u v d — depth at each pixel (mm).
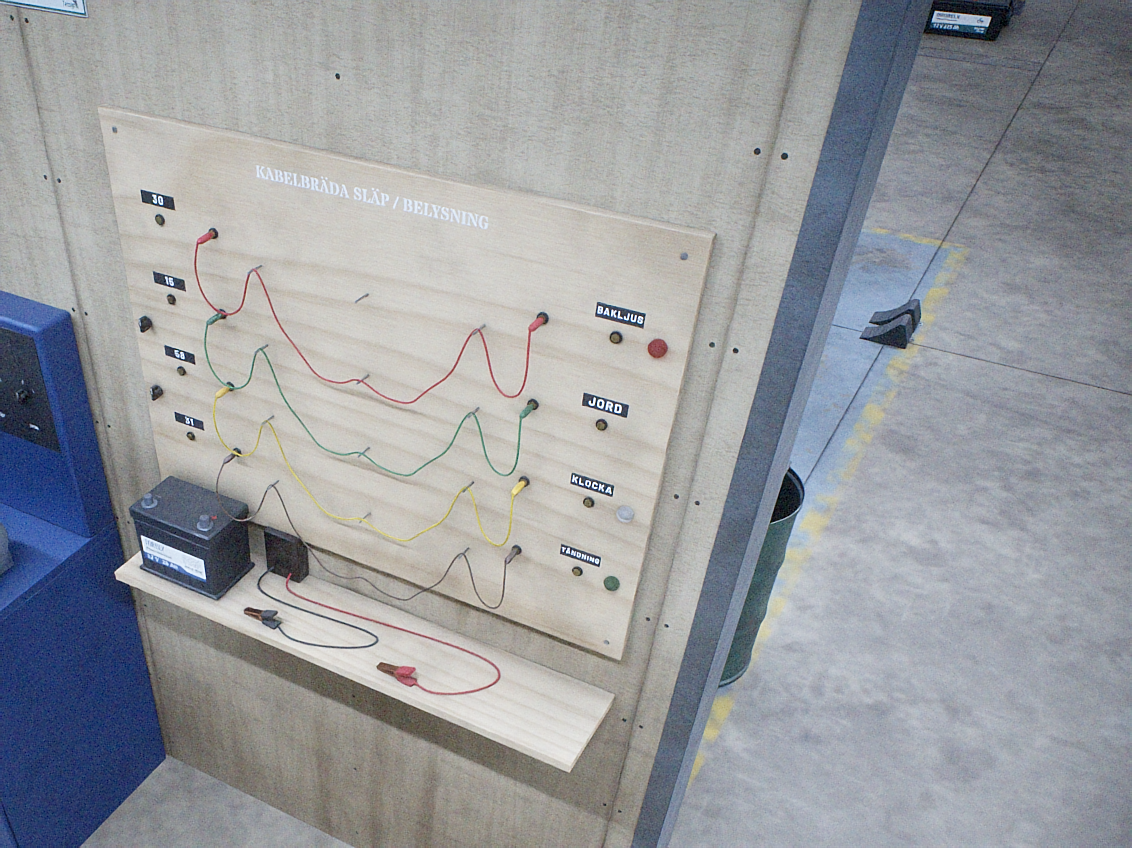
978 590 3468
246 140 1632
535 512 1776
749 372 1464
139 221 1844
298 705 2535
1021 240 5280
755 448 1524
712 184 1341
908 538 3661
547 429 1664
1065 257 5141
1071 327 4664
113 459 2332
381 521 1979
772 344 1421
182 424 2106
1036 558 3576
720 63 1255
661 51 1280
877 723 3074
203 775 2980
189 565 2128
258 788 2878
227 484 2145
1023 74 7025
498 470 1763
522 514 1793
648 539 1702
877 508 3782
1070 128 6330
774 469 1567
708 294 1428
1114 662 3230
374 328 1720
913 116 6514
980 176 5849
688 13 1241
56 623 2401
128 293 1999
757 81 1246
